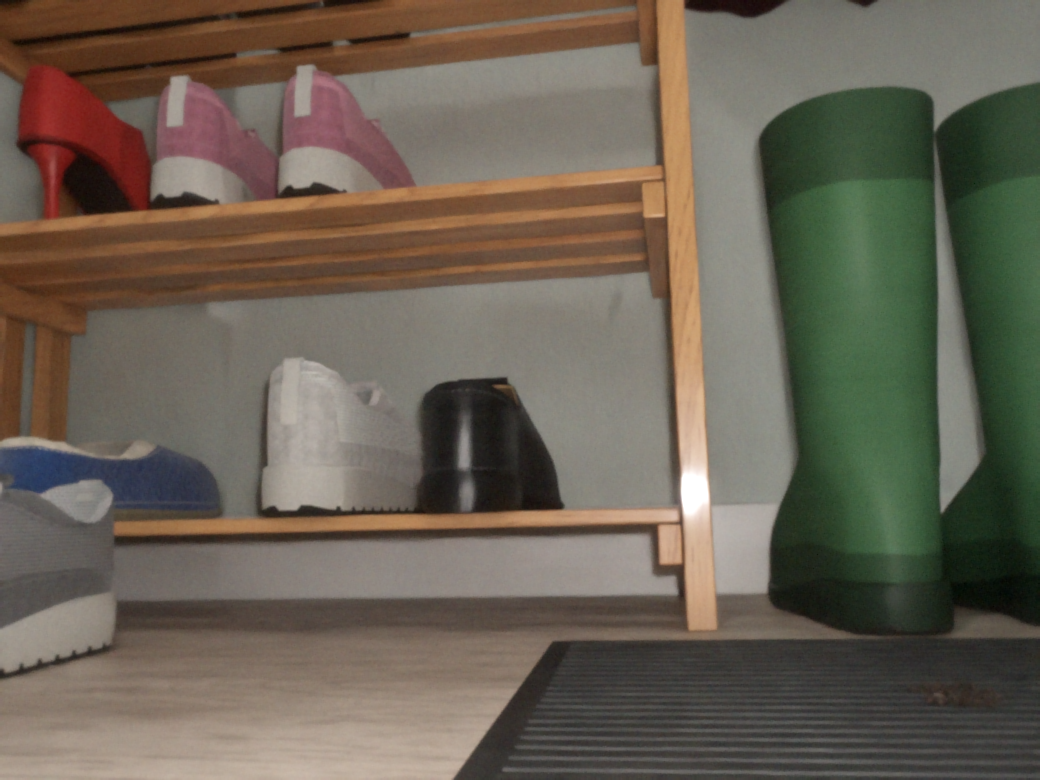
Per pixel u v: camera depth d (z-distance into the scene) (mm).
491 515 673
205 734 363
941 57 961
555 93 1031
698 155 992
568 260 920
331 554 986
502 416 680
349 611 846
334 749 334
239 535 1008
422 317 1021
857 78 973
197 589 1007
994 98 639
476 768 289
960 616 691
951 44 961
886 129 622
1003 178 633
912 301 617
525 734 325
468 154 1039
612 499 956
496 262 901
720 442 945
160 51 983
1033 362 622
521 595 945
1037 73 941
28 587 535
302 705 416
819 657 479
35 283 940
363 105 1071
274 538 1000
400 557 972
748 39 1001
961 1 966
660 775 276
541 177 703
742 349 954
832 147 628
